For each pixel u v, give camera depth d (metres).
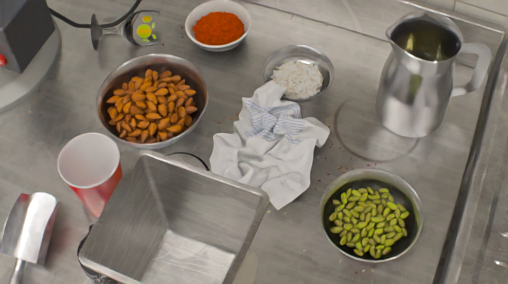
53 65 1.049
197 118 0.980
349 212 0.887
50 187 0.926
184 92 0.987
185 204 0.616
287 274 0.864
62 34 1.099
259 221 0.553
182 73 1.016
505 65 1.041
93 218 0.900
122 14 1.127
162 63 1.015
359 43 1.099
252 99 0.971
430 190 0.942
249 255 0.651
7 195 0.915
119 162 0.828
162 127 0.938
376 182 0.921
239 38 1.052
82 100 1.018
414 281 0.861
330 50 1.088
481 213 0.900
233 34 1.074
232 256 0.639
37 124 0.989
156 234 0.635
